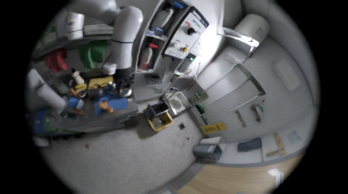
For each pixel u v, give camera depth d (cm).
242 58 54.8
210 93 117.8
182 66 76.5
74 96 14.8
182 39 33.0
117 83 18.8
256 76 45.5
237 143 67.4
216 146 79.8
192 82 146.4
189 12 13.0
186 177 42.3
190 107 155.6
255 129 46.4
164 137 104.2
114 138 62.9
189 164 75.4
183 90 174.1
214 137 116.4
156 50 42.3
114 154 44.7
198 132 143.1
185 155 89.9
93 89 22.2
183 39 33.2
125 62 14.7
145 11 11.8
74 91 14.5
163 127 85.9
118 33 6.6
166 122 112.0
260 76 40.0
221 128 99.4
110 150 45.8
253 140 38.8
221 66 88.0
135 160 53.7
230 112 89.2
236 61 64.1
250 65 48.5
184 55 49.4
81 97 18.6
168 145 95.6
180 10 13.4
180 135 119.9
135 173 34.8
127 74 18.8
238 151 47.5
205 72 116.0
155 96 136.1
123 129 80.8
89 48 8.6
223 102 99.1
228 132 90.3
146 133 95.6
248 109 62.2
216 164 49.1
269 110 30.4
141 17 5.6
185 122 148.4
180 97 181.4
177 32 26.6
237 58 61.4
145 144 81.2
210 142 99.1
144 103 133.4
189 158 86.5
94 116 20.3
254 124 50.1
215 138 101.9
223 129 99.9
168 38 30.1
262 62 30.3
